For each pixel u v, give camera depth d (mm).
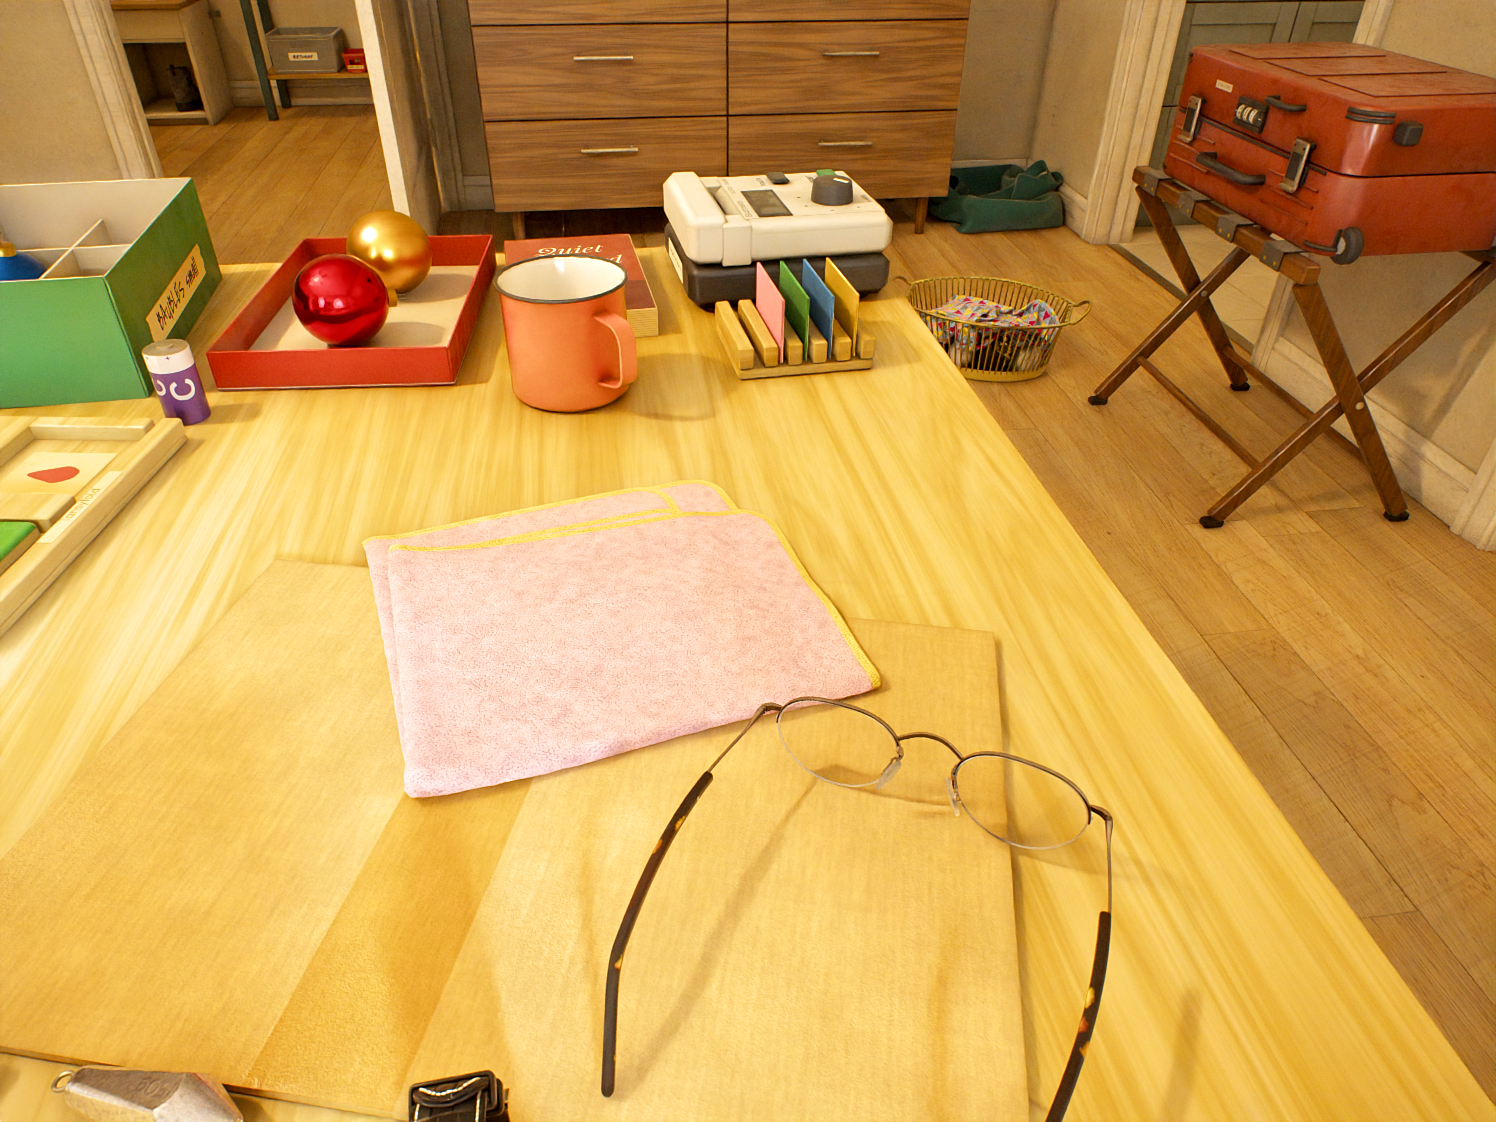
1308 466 2076
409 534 540
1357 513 1933
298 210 3419
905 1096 301
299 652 461
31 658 464
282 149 4065
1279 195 1650
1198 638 1629
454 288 834
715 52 2816
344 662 456
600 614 473
